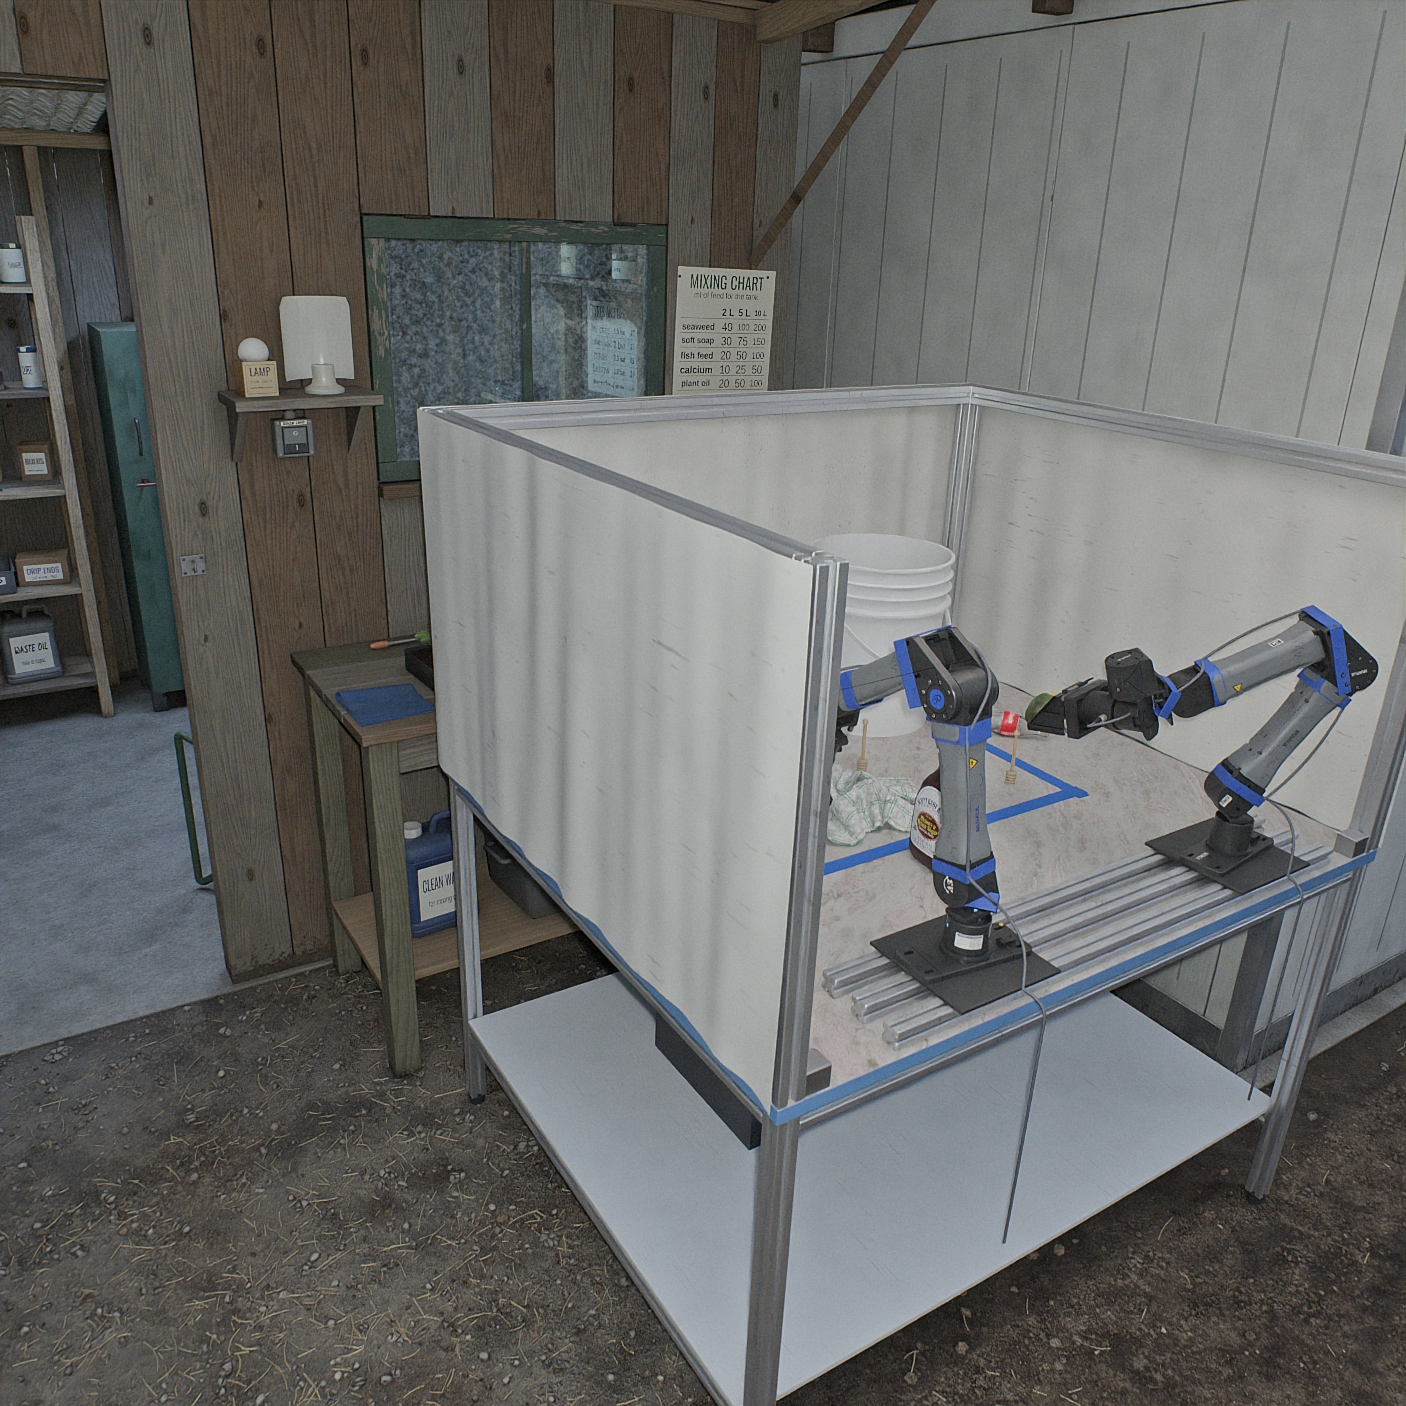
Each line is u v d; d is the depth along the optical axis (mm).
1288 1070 2211
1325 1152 2464
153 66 2155
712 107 2787
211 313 2352
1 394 3851
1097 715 1849
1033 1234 1949
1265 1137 2272
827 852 1951
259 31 2229
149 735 4246
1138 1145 2153
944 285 3009
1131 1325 2050
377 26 2338
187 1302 2028
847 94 3184
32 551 4250
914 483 2673
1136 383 2575
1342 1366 1979
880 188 3142
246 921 2841
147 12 2121
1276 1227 2270
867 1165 2087
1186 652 2296
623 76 2645
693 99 2754
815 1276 1857
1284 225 2228
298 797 2807
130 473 4092
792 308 3554
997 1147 2138
